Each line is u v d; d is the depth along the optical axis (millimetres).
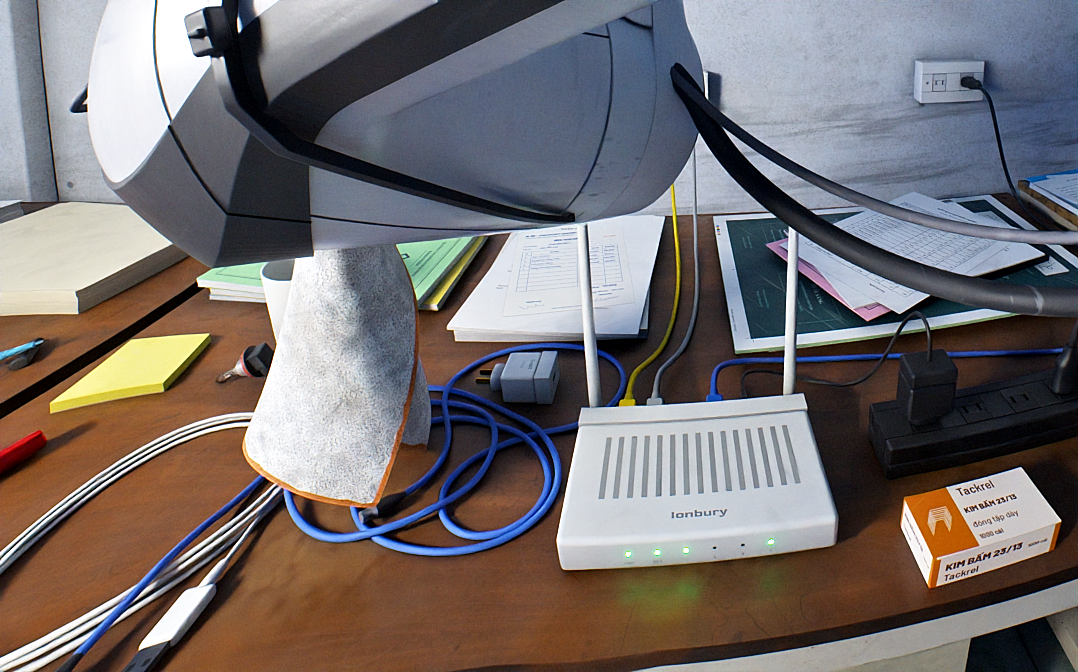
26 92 723
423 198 123
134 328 471
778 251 731
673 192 820
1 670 241
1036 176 964
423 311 582
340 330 302
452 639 251
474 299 594
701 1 930
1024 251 712
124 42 86
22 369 407
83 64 760
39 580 273
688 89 184
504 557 305
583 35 161
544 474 382
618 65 169
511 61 83
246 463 341
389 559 290
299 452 284
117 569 274
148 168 85
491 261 712
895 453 385
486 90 131
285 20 73
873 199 153
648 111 177
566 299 611
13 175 717
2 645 252
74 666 236
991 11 1014
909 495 373
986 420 411
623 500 333
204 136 82
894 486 382
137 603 260
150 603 259
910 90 998
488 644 250
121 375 396
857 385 505
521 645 251
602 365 524
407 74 77
